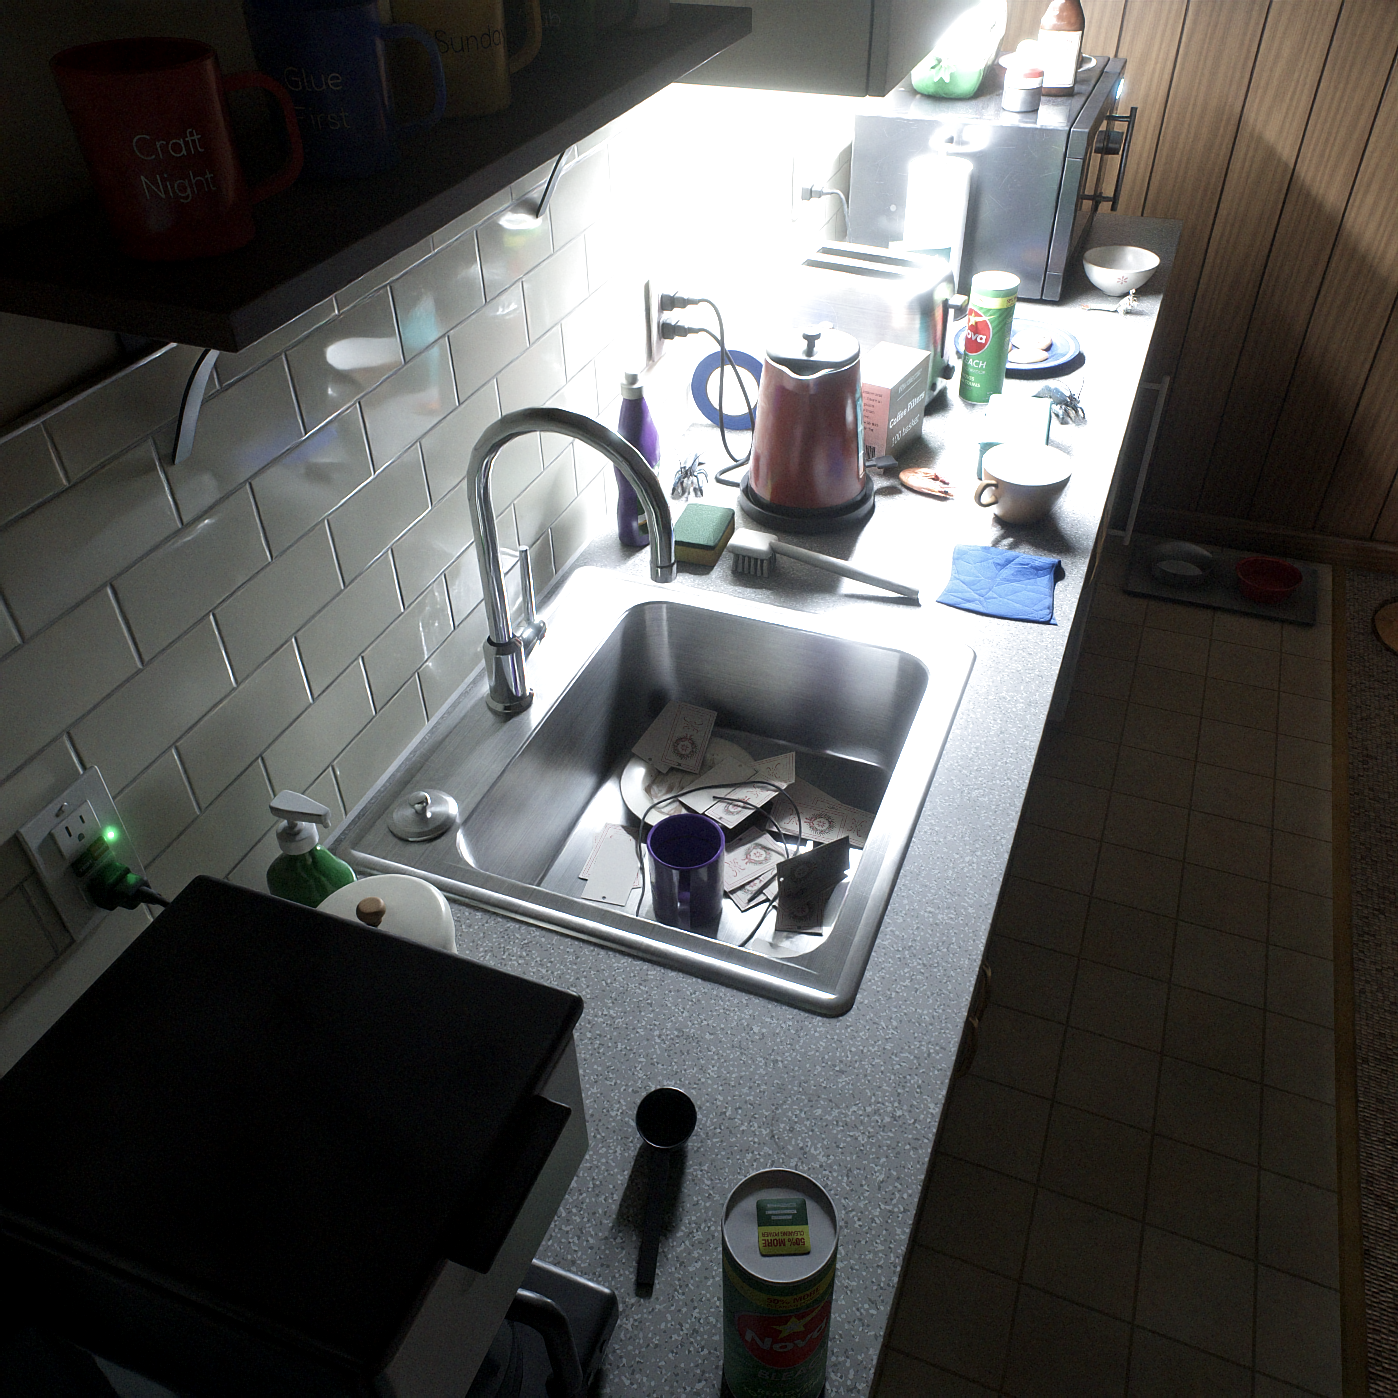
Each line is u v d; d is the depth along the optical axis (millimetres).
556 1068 589
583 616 1444
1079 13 2026
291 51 743
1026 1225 1801
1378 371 2823
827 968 1038
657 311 1604
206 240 679
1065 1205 1824
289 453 991
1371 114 2542
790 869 1303
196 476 900
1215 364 2941
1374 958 2165
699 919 1284
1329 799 2471
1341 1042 2030
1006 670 1353
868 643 1394
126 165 647
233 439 928
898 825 1167
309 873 1005
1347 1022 2060
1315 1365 1654
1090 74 2207
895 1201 881
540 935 1074
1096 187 2308
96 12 756
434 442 1187
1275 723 2653
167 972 613
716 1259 851
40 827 826
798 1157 908
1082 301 2156
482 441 1112
